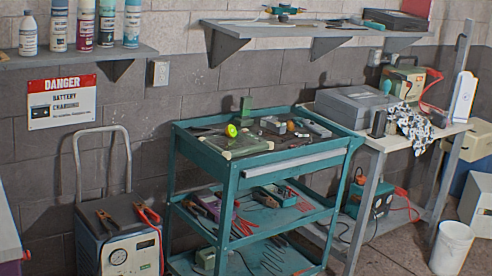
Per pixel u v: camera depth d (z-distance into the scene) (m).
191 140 2.244
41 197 2.116
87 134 2.097
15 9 1.755
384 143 2.517
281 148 2.328
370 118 2.668
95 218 2.029
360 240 2.732
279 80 2.777
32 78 1.904
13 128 1.926
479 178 3.627
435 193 4.173
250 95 2.681
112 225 2.002
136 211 2.120
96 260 1.989
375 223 3.165
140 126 2.321
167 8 2.179
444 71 3.878
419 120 2.709
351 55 3.079
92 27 1.831
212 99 2.531
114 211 2.101
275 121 2.534
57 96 1.999
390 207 3.388
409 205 3.448
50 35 1.801
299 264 2.802
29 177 2.046
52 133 2.047
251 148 2.212
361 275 2.990
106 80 2.124
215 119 2.505
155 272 2.192
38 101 1.952
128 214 2.097
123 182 2.376
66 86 2.009
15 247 1.351
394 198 3.520
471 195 3.605
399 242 3.388
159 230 2.052
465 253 2.983
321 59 2.923
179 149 2.407
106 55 1.845
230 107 2.624
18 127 1.937
